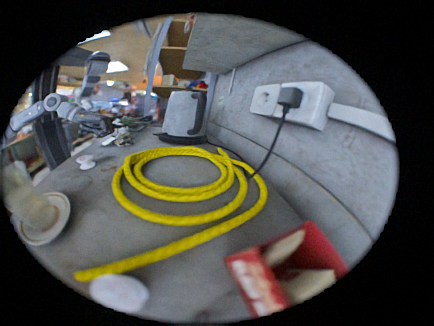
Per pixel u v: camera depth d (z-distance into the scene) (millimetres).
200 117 285
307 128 149
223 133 456
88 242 73
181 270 72
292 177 171
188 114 329
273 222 136
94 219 103
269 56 153
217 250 97
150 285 51
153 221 123
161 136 381
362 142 63
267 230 123
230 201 171
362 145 63
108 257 67
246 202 172
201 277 66
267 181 232
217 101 558
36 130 216
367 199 53
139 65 1481
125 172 184
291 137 187
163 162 256
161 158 273
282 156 214
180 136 368
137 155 249
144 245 92
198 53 224
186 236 111
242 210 156
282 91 119
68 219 87
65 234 68
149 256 74
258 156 263
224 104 477
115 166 216
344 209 75
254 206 155
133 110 5656
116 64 1147
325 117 104
